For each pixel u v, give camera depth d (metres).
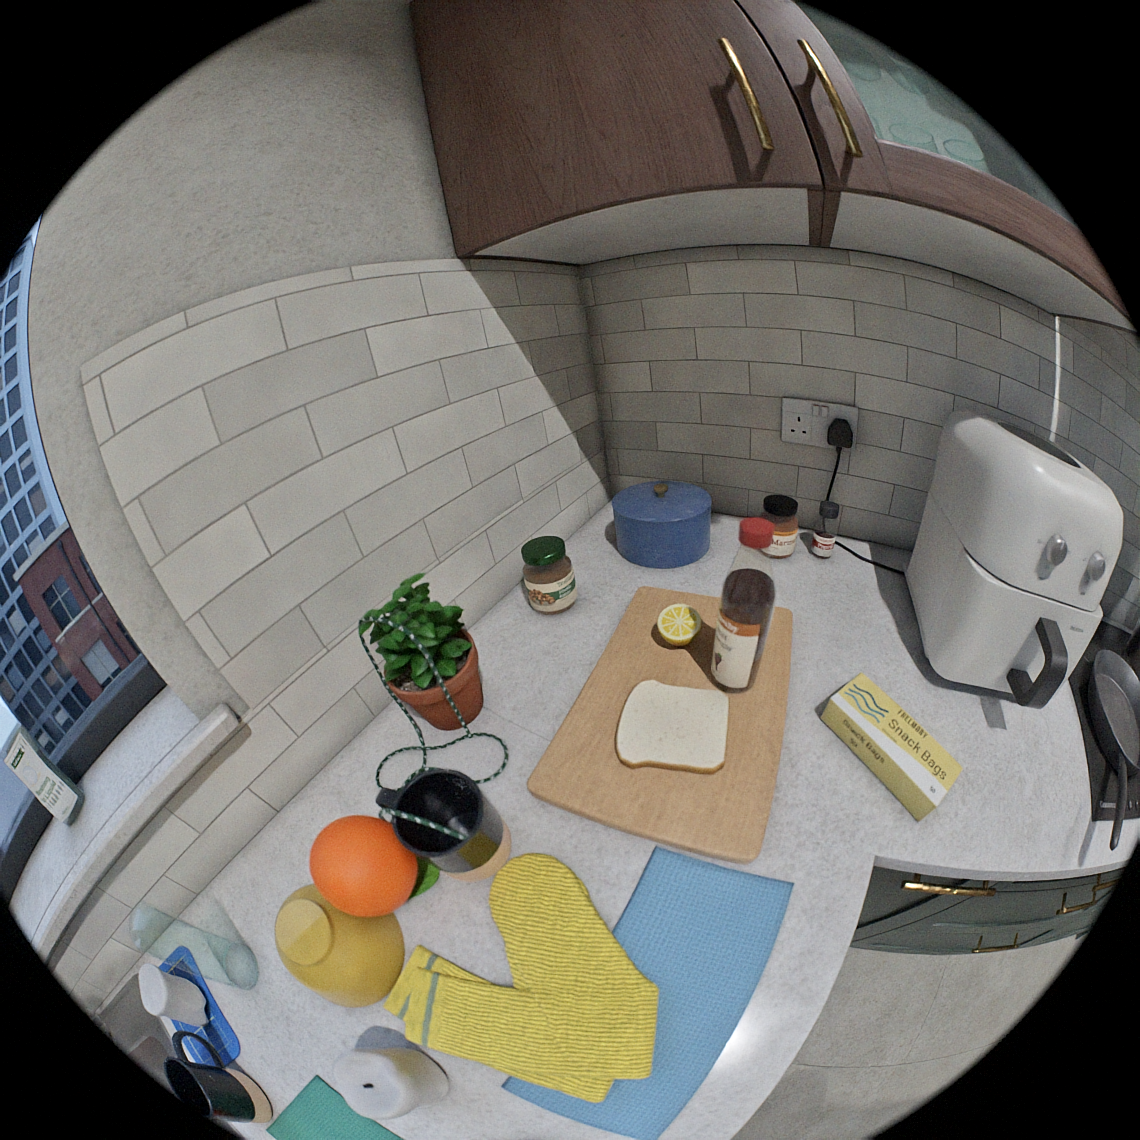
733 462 0.711
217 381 0.241
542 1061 0.139
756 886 0.245
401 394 0.424
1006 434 0.203
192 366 0.213
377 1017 0.173
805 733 0.360
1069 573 0.148
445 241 0.395
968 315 0.260
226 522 0.290
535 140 0.252
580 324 0.680
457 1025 0.171
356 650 0.453
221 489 0.278
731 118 0.149
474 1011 0.184
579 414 0.747
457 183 0.330
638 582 0.645
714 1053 0.125
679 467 0.788
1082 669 0.191
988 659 0.263
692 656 0.467
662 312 0.605
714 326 0.571
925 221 0.135
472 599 0.614
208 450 0.256
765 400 0.601
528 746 0.427
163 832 0.224
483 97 0.212
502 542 0.645
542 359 0.618
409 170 0.295
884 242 0.251
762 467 0.680
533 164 0.279
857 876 0.216
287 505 0.344
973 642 0.272
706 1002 0.169
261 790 0.348
